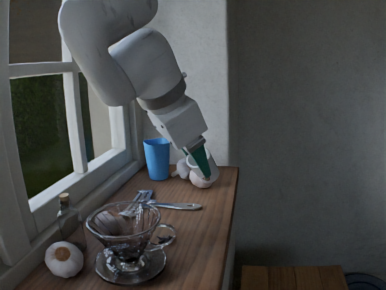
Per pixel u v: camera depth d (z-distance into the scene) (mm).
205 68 760
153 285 350
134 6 284
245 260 1522
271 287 971
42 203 433
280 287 964
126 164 772
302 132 1279
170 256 415
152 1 300
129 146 787
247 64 1252
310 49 1172
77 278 354
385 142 1194
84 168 576
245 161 1373
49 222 443
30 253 363
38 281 335
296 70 1212
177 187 677
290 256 1460
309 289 926
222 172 766
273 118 1291
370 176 1254
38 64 417
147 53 347
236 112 1100
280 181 1362
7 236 318
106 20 275
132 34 357
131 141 801
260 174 1374
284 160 1331
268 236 1453
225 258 410
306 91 1226
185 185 688
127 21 291
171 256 415
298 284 965
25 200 385
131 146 801
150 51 348
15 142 365
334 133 1245
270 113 1288
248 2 1174
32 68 403
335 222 1355
